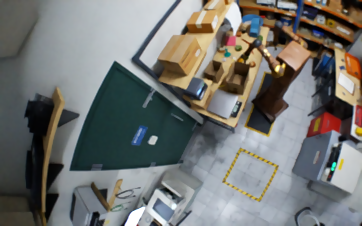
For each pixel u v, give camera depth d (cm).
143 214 176.5
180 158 234.6
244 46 166.7
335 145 81.8
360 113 66.0
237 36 174.5
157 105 129.2
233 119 150.5
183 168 250.6
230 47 176.0
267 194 174.9
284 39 194.7
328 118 121.1
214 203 207.8
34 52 34.4
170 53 88.2
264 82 223.4
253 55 157.8
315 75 173.1
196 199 223.2
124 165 120.8
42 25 31.5
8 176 31.0
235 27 132.2
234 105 150.2
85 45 56.0
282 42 205.7
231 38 178.9
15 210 26.1
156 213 156.5
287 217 145.7
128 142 114.9
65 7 36.2
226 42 179.1
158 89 121.6
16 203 29.9
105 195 99.5
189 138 231.6
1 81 23.4
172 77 103.4
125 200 142.7
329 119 120.0
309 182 146.5
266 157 193.0
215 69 176.9
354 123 70.0
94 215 66.0
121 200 135.8
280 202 160.6
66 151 67.4
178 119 174.0
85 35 53.2
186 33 111.7
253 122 216.8
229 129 219.8
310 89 179.4
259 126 210.5
